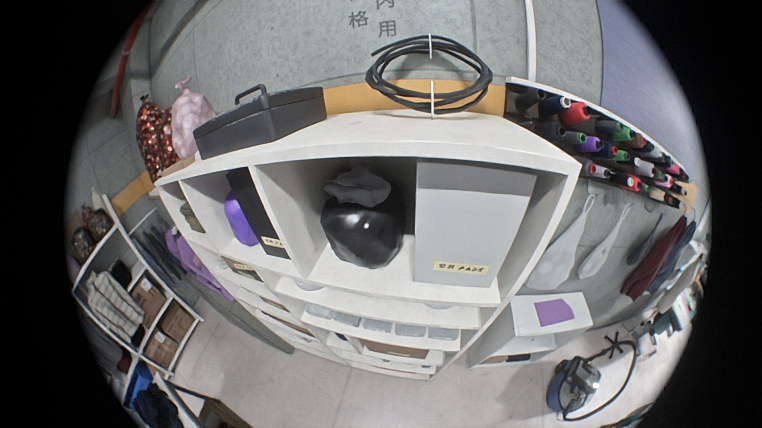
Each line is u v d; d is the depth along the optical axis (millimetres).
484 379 1171
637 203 393
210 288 997
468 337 518
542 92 287
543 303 837
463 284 384
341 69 461
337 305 520
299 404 1059
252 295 901
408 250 491
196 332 1417
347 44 407
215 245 496
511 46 314
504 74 375
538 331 721
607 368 696
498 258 318
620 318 981
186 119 353
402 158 588
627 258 567
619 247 555
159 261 1263
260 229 430
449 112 303
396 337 645
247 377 1168
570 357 1037
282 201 335
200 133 298
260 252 511
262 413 904
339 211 388
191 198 388
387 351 818
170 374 767
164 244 1126
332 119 432
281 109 286
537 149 180
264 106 250
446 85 440
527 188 228
